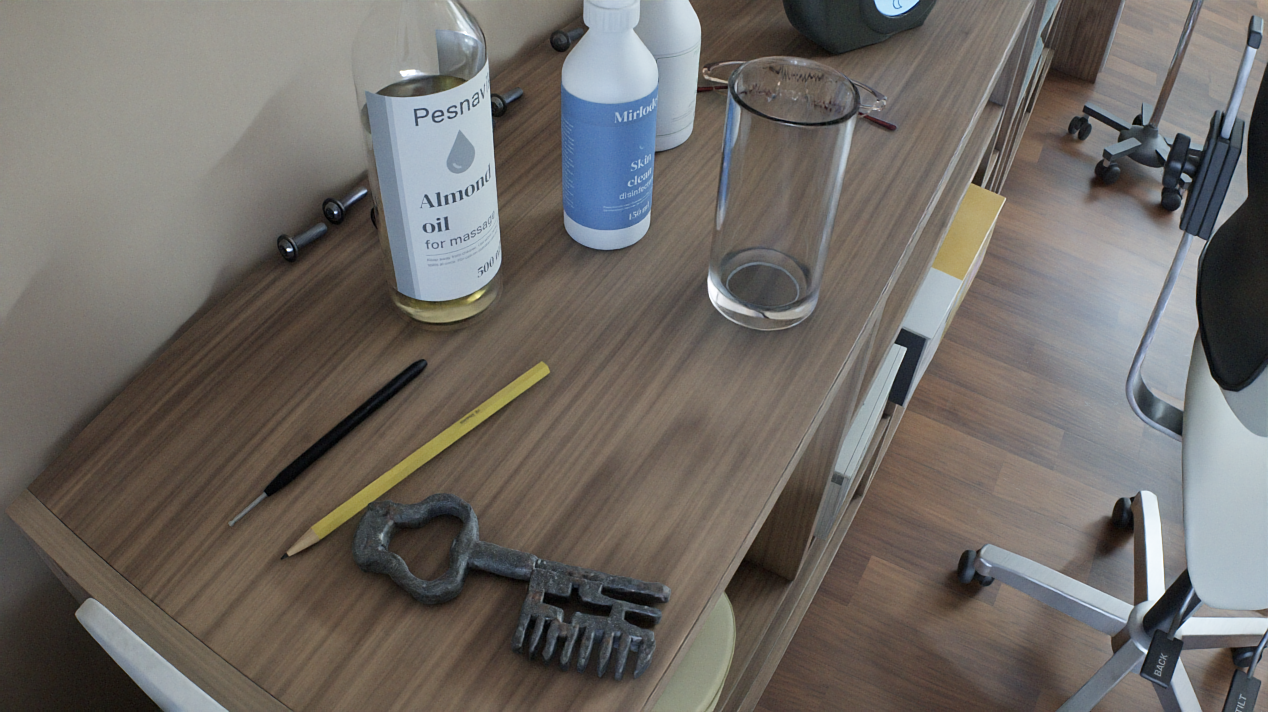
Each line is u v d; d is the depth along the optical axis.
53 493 0.412
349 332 0.501
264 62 0.488
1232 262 0.725
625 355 0.500
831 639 1.245
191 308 0.511
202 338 0.492
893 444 1.485
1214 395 0.784
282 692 0.358
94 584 0.381
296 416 0.459
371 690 0.363
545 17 0.739
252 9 0.462
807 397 0.487
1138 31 2.664
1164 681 0.800
